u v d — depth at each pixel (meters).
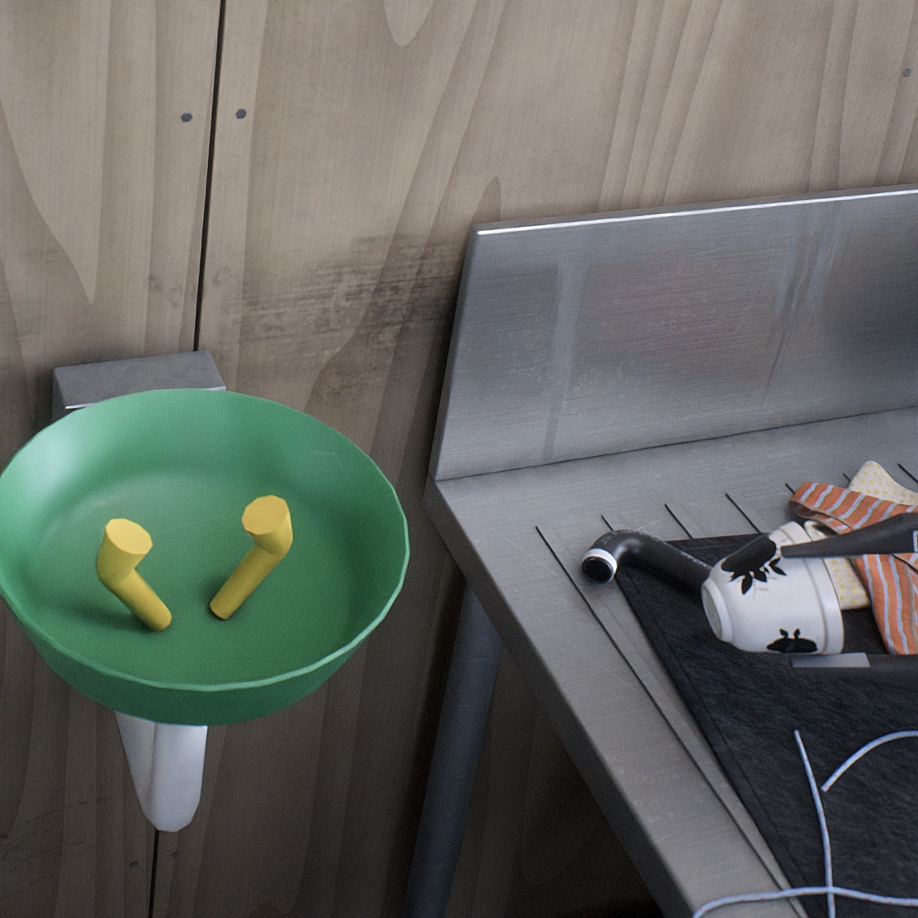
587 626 1.031
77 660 0.786
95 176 0.984
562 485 1.171
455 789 1.257
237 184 1.024
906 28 1.167
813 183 1.210
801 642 0.907
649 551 1.073
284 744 1.309
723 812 0.898
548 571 1.079
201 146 1.001
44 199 0.979
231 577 0.930
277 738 1.302
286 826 1.362
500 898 1.533
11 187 0.967
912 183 1.203
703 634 1.029
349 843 1.405
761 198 1.151
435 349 1.155
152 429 1.009
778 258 1.173
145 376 1.041
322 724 1.314
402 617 1.285
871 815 0.901
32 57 0.930
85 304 1.028
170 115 0.982
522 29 1.045
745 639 0.915
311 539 0.976
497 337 1.111
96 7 0.929
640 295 1.141
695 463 1.214
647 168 1.143
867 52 1.164
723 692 0.982
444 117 1.057
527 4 1.036
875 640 1.039
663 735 0.949
